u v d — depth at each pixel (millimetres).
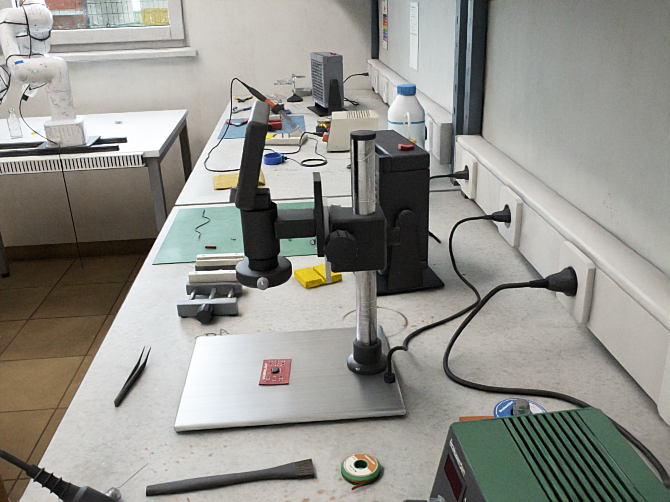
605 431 539
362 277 754
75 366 2333
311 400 744
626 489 531
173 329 940
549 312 946
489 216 1055
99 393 794
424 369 818
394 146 1000
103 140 2291
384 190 959
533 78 1091
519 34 1146
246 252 731
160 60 2989
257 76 3046
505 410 665
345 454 674
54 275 3112
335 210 743
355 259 731
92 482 649
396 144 1012
